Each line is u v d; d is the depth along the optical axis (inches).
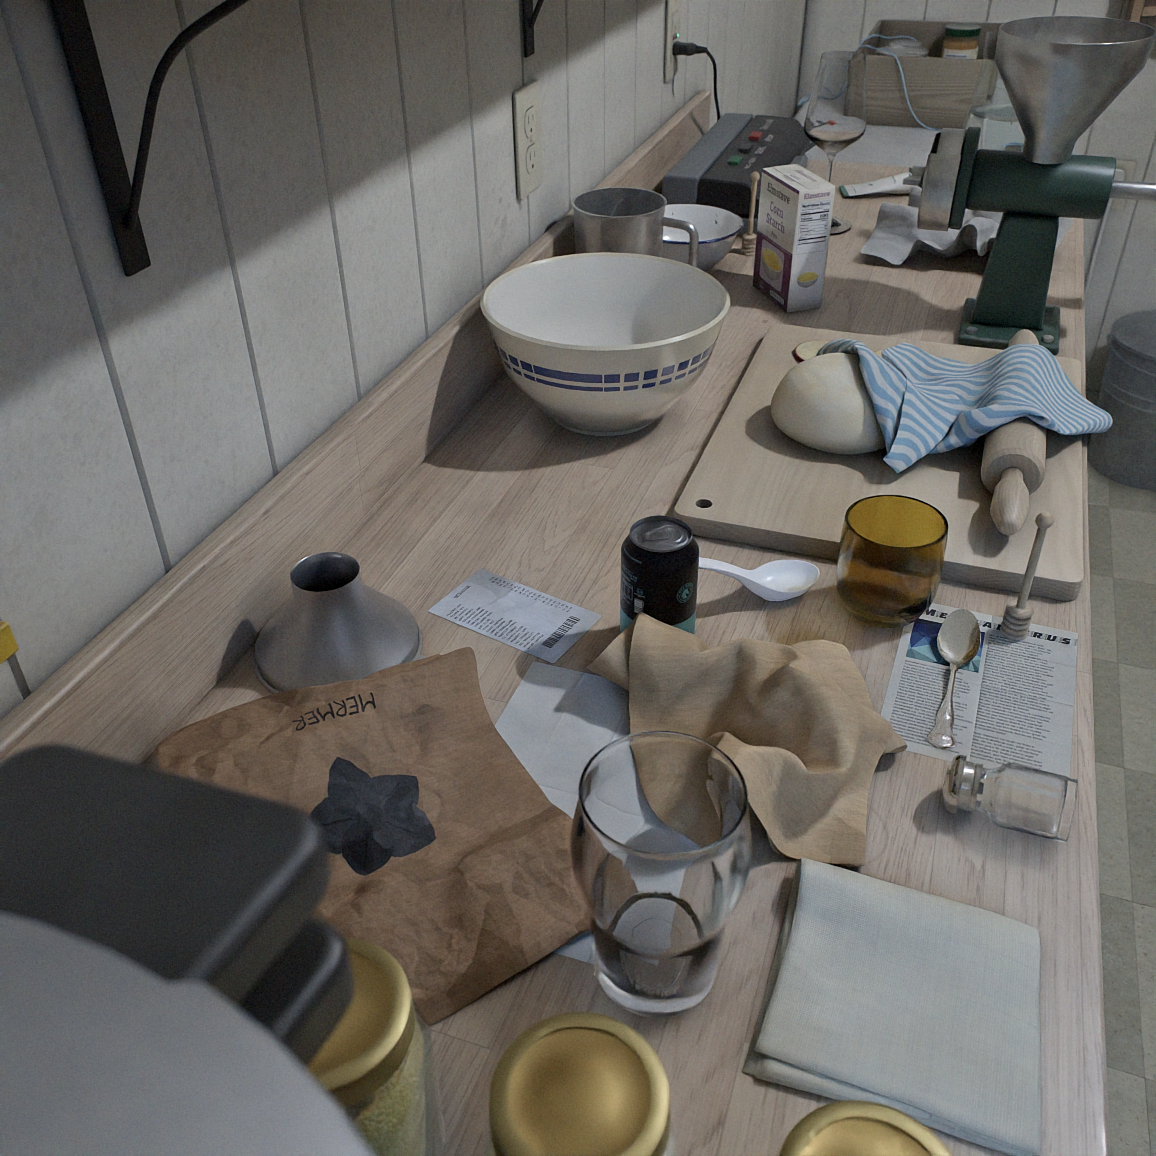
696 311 46.48
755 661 30.37
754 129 70.88
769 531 38.09
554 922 25.60
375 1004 18.99
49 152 24.98
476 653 34.15
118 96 26.53
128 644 29.01
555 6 50.24
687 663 30.64
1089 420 42.73
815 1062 22.98
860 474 40.94
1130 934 68.12
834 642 33.03
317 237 35.44
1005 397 40.83
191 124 29.04
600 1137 17.12
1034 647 34.01
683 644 30.89
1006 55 45.51
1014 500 36.50
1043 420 39.82
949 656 33.61
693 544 31.99
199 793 9.95
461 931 25.83
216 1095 7.53
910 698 32.22
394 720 29.83
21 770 10.22
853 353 43.58
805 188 51.96
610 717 31.74
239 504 34.04
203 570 31.45
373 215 38.45
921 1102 22.28
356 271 38.04
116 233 26.94
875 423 40.97
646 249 52.32
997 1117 22.05
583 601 36.22
